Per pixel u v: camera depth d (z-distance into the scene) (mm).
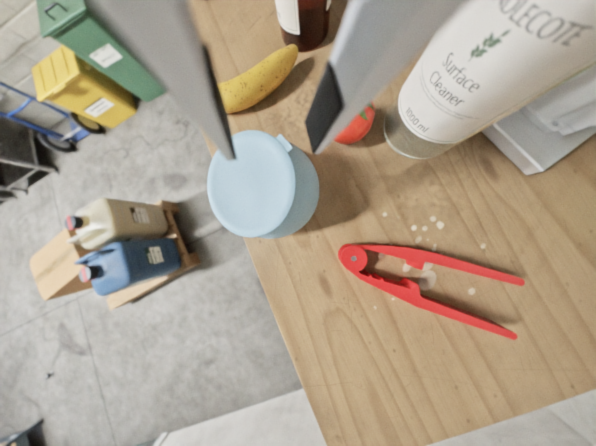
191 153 1229
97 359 1201
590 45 63
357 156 190
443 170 176
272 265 193
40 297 1320
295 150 133
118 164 1315
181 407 1085
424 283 170
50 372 1244
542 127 151
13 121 1252
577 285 152
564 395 146
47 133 1221
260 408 985
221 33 229
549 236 158
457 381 159
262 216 126
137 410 1126
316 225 190
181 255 1066
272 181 121
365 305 176
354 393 171
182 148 1243
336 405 172
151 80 1185
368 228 182
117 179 1304
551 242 158
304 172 129
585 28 59
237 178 132
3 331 1349
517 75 80
